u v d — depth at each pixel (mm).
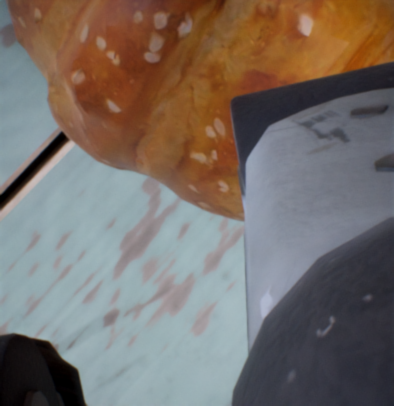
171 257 362
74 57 162
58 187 350
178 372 364
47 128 348
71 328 353
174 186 183
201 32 150
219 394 369
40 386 82
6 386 74
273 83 152
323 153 52
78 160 351
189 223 363
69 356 353
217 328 368
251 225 50
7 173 345
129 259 358
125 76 158
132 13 150
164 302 362
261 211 50
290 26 149
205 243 365
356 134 53
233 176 168
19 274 347
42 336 350
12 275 346
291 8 148
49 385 85
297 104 65
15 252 346
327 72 151
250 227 50
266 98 67
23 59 344
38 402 79
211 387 368
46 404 81
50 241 350
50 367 94
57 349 352
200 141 164
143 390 361
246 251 57
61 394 93
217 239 366
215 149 164
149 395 362
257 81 152
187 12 148
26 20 175
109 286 356
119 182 355
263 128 64
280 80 152
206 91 156
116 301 357
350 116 56
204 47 152
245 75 152
